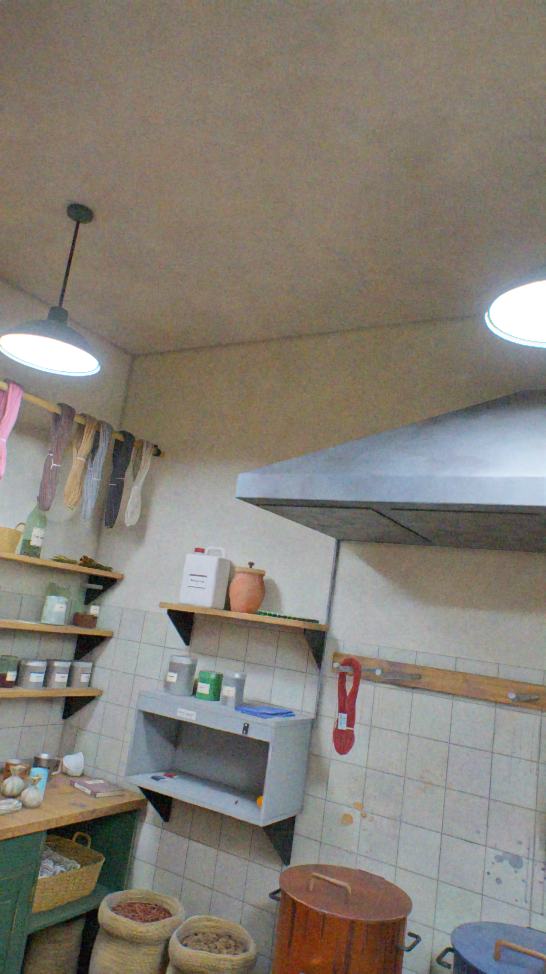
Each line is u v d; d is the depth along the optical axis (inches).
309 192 82.98
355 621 105.65
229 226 92.63
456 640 97.10
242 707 100.75
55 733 129.67
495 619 95.06
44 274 114.41
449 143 71.65
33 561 113.78
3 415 101.28
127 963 95.85
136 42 64.43
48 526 127.43
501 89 63.88
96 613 128.29
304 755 102.87
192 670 111.64
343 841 98.50
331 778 101.65
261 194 84.70
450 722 94.85
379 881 88.30
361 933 76.44
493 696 91.98
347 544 109.51
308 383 120.97
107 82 69.93
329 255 96.27
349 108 68.81
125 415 143.03
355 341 118.00
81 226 97.91
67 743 129.68
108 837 117.22
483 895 87.68
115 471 122.60
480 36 58.69
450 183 77.79
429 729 96.08
